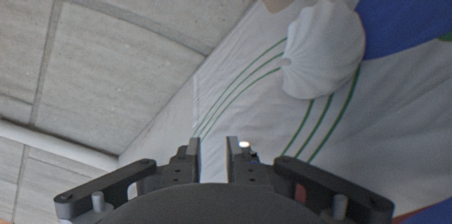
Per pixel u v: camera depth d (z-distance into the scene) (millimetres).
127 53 303
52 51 333
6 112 485
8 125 486
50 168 646
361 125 88
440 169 51
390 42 75
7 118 502
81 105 411
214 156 207
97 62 328
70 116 443
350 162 91
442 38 51
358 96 91
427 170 56
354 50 91
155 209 52
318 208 85
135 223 51
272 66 160
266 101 160
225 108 209
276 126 146
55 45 323
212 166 206
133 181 133
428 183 54
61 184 714
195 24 243
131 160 421
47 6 277
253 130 168
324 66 112
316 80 113
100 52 313
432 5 54
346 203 71
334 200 73
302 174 93
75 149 489
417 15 61
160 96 346
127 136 447
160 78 320
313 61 118
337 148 99
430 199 53
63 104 421
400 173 66
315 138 114
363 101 88
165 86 328
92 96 386
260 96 168
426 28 57
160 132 340
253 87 177
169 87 328
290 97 138
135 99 366
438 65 53
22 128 488
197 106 259
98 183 130
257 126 164
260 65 174
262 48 174
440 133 52
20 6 285
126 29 275
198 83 270
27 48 339
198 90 266
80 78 361
